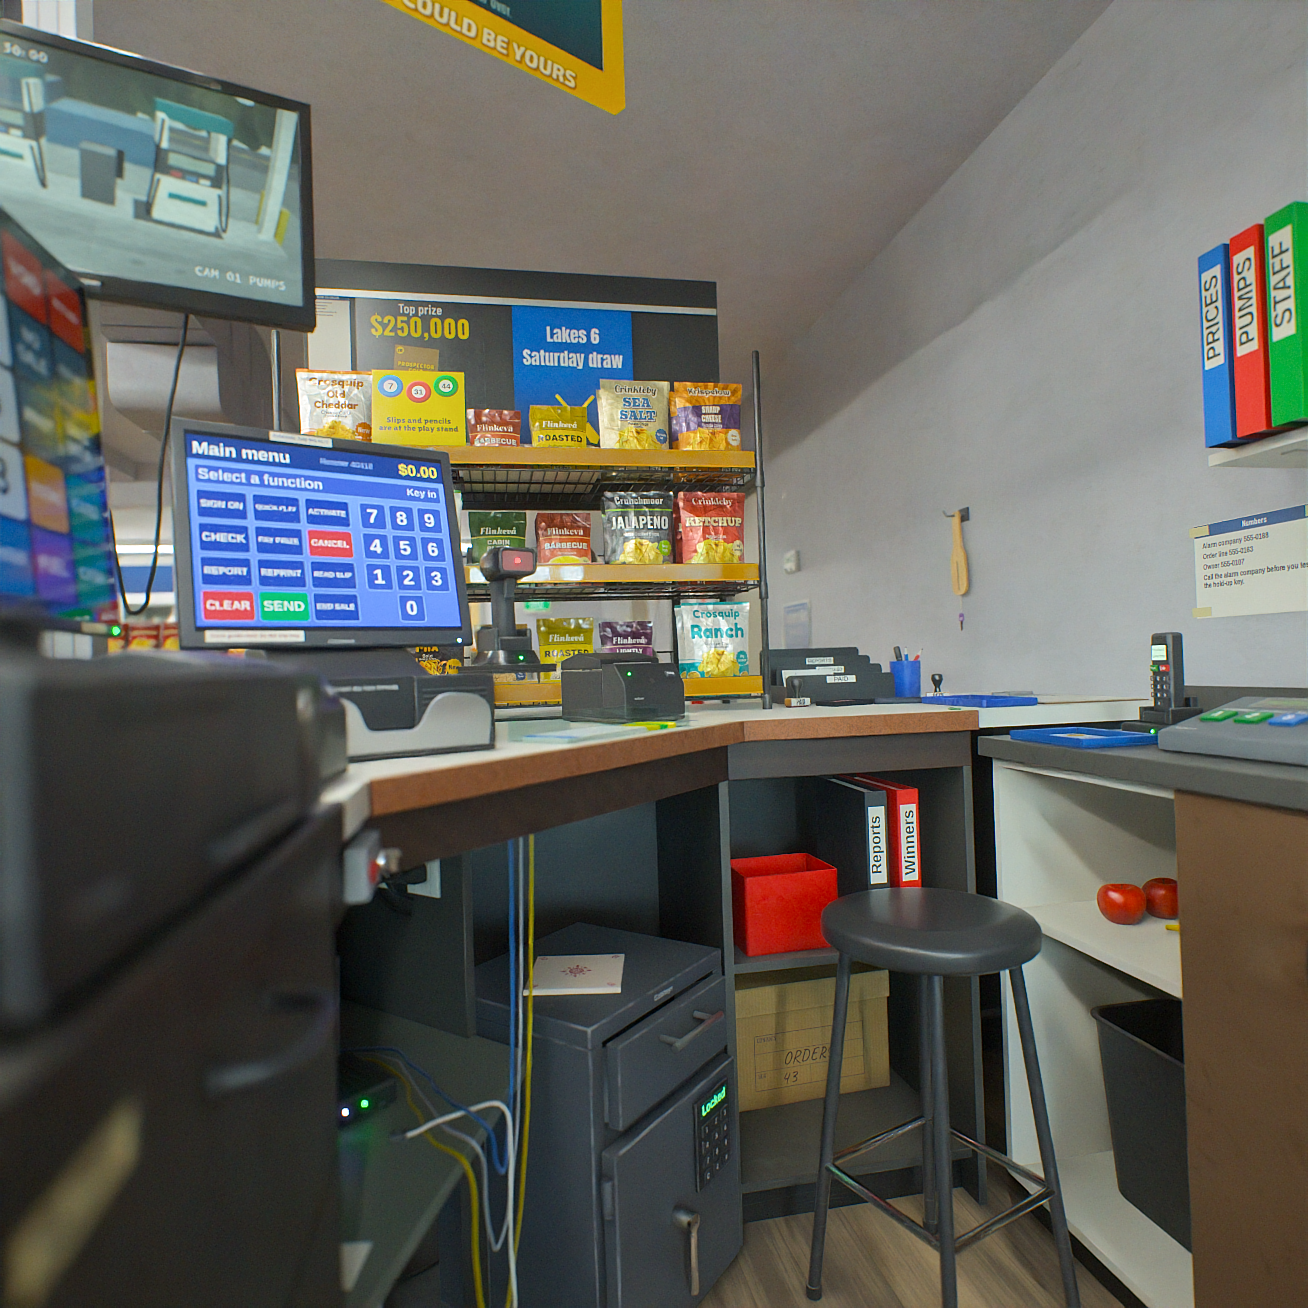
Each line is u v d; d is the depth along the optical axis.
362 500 1.244
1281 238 1.139
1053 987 1.556
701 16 1.781
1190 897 1.100
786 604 3.834
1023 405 2.112
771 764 1.514
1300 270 1.120
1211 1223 1.083
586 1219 1.168
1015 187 2.118
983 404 2.281
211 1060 0.390
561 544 1.829
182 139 1.068
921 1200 1.600
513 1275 1.057
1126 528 1.784
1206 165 1.561
